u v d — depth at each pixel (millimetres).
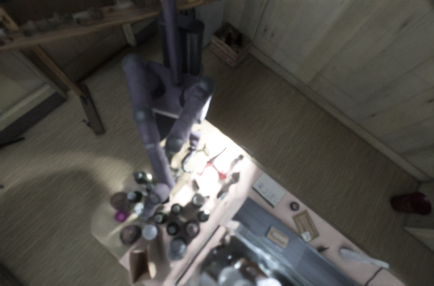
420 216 2204
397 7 1496
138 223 1261
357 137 2553
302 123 2495
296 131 2449
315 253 1038
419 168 2383
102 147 2062
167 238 1260
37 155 1951
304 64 2316
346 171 2391
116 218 1192
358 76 2034
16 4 1430
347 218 2225
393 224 2283
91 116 2023
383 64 1821
